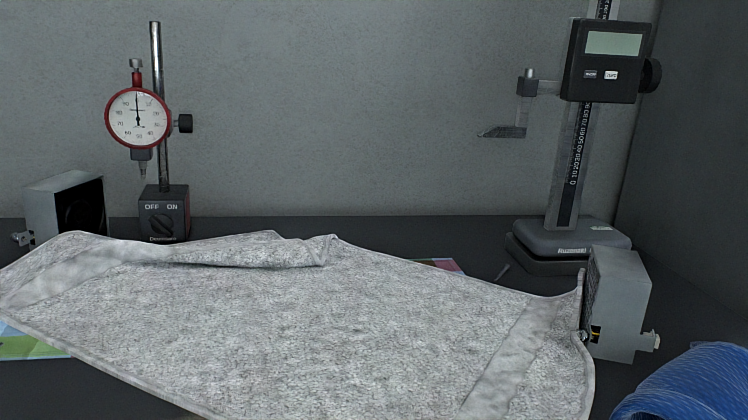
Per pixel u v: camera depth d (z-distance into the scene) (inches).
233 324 20.58
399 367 18.96
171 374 17.81
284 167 34.01
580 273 22.05
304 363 18.80
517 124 25.57
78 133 31.18
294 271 24.81
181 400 16.69
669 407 14.59
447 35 33.21
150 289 22.51
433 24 32.84
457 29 33.20
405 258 27.34
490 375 18.89
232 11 30.59
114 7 29.46
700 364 17.75
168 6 29.92
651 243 35.21
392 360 19.29
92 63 30.14
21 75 29.70
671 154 33.51
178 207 26.41
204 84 31.57
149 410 16.50
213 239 27.46
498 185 37.12
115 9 29.50
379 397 17.47
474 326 21.62
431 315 22.15
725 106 29.68
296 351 19.38
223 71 31.53
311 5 31.24
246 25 30.95
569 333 21.38
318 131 33.67
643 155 35.90
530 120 36.01
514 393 17.99
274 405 16.76
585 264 26.80
